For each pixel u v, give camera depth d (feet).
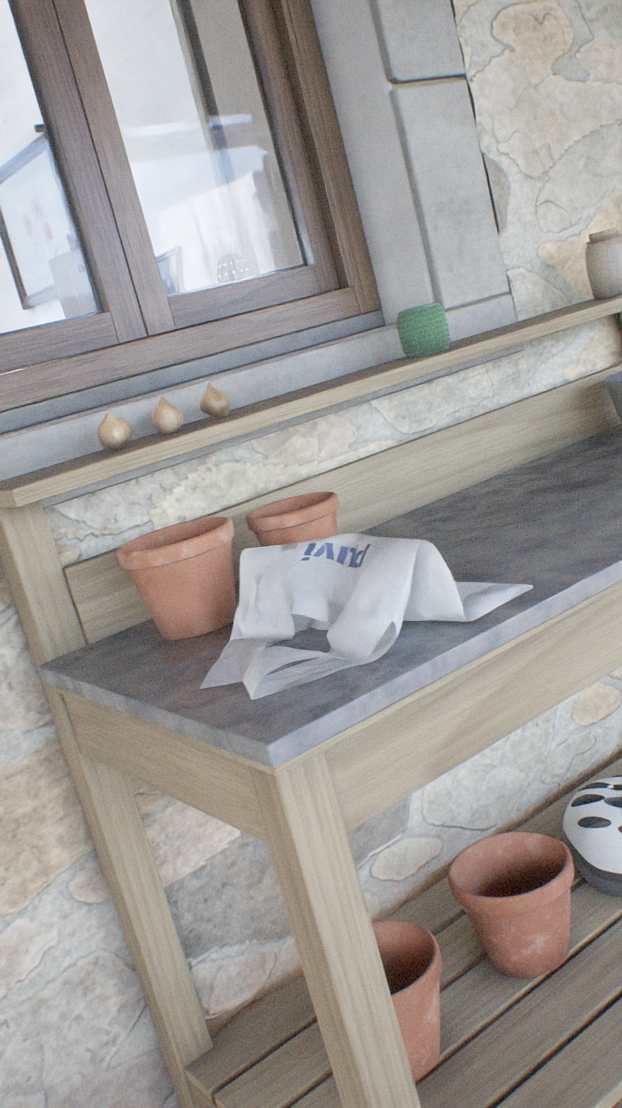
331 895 3.109
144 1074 4.881
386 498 5.250
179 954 4.691
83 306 5.551
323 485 5.028
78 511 4.605
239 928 5.137
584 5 6.303
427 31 5.623
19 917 4.522
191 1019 4.738
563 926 4.687
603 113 6.420
